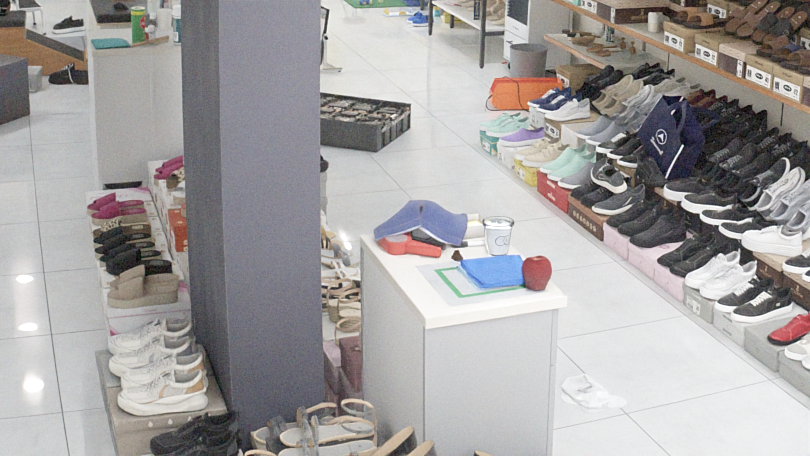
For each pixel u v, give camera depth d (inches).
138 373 129.57
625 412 155.46
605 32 310.62
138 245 180.63
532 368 118.47
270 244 126.58
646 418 154.18
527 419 119.36
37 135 246.14
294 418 131.65
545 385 119.67
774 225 196.47
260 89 122.96
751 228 197.57
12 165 226.02
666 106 228.88
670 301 191.82
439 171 247.41
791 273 186.33
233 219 123.94
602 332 178.94
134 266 163.03
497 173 248.98
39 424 135.79
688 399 160.11
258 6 121.23
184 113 146.11
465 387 114.93
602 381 163.55
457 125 281.08
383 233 126.80
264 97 123.34
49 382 146.26
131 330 154.63
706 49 226.63
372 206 224.14
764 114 246.76
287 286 128.44
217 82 121.68
